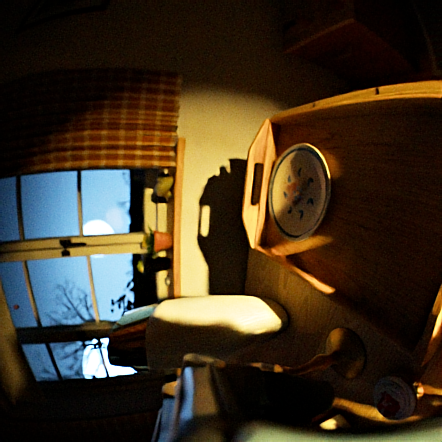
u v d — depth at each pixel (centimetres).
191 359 7.7
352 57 77.2
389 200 28.0
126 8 53.9
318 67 97.2
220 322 43.5
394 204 27.4
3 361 87.3
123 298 361.1
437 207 22.1
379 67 78.5
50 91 51.9
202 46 74.5
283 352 54.9
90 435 98.6
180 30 68.0
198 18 68.0
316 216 39.9
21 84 43.3
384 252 29.6
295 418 9.6
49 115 53.7
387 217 28.6
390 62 70.7
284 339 54.4
